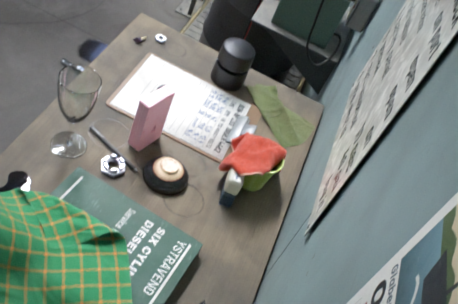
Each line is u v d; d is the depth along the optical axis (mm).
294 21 1720
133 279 956
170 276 982
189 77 1386
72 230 973
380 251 496
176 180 1129
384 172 611
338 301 544
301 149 1353
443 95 541
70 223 978
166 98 1118
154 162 1141
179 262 1006
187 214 1118
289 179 1274
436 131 508
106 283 934
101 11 3079
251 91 1420
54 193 1016
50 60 2707
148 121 1120
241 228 1139
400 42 859
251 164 1137
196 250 1034
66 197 1019
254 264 1092
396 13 1096
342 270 583
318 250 739
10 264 889
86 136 1165
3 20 2784
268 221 1174
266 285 1010
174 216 1105
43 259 918
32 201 988
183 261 1010
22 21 2823
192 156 1224
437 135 500
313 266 721
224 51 1346
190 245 1037
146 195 1116
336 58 1739
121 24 3062
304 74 1824
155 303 940
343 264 590
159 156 1162
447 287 326
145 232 1024
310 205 972
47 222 970
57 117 1173
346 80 1350
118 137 1192
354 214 648
